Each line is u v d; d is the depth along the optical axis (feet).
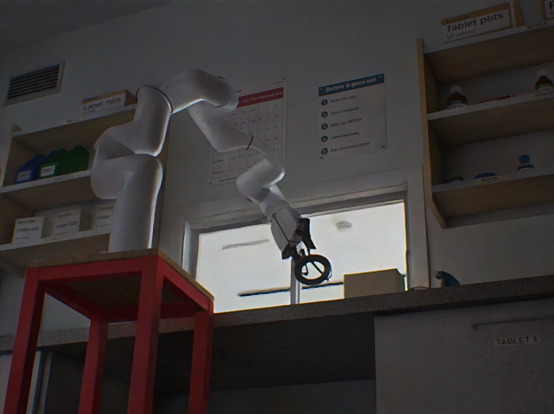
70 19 11.228
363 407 7.533
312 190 8.680
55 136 10.052
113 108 9.683
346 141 8.807
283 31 9.844
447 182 8.106
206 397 5.791
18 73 11.494
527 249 7.524
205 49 10.248
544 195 7.456
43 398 6.723
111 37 11.057
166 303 6.151
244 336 6.343
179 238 9.138
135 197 5.981
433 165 7.712
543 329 5.268
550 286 5.265
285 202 7.423
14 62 11.677
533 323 5.309
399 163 8.444
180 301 6.132
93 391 6.019
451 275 7.327
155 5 10.915
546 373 5.149
